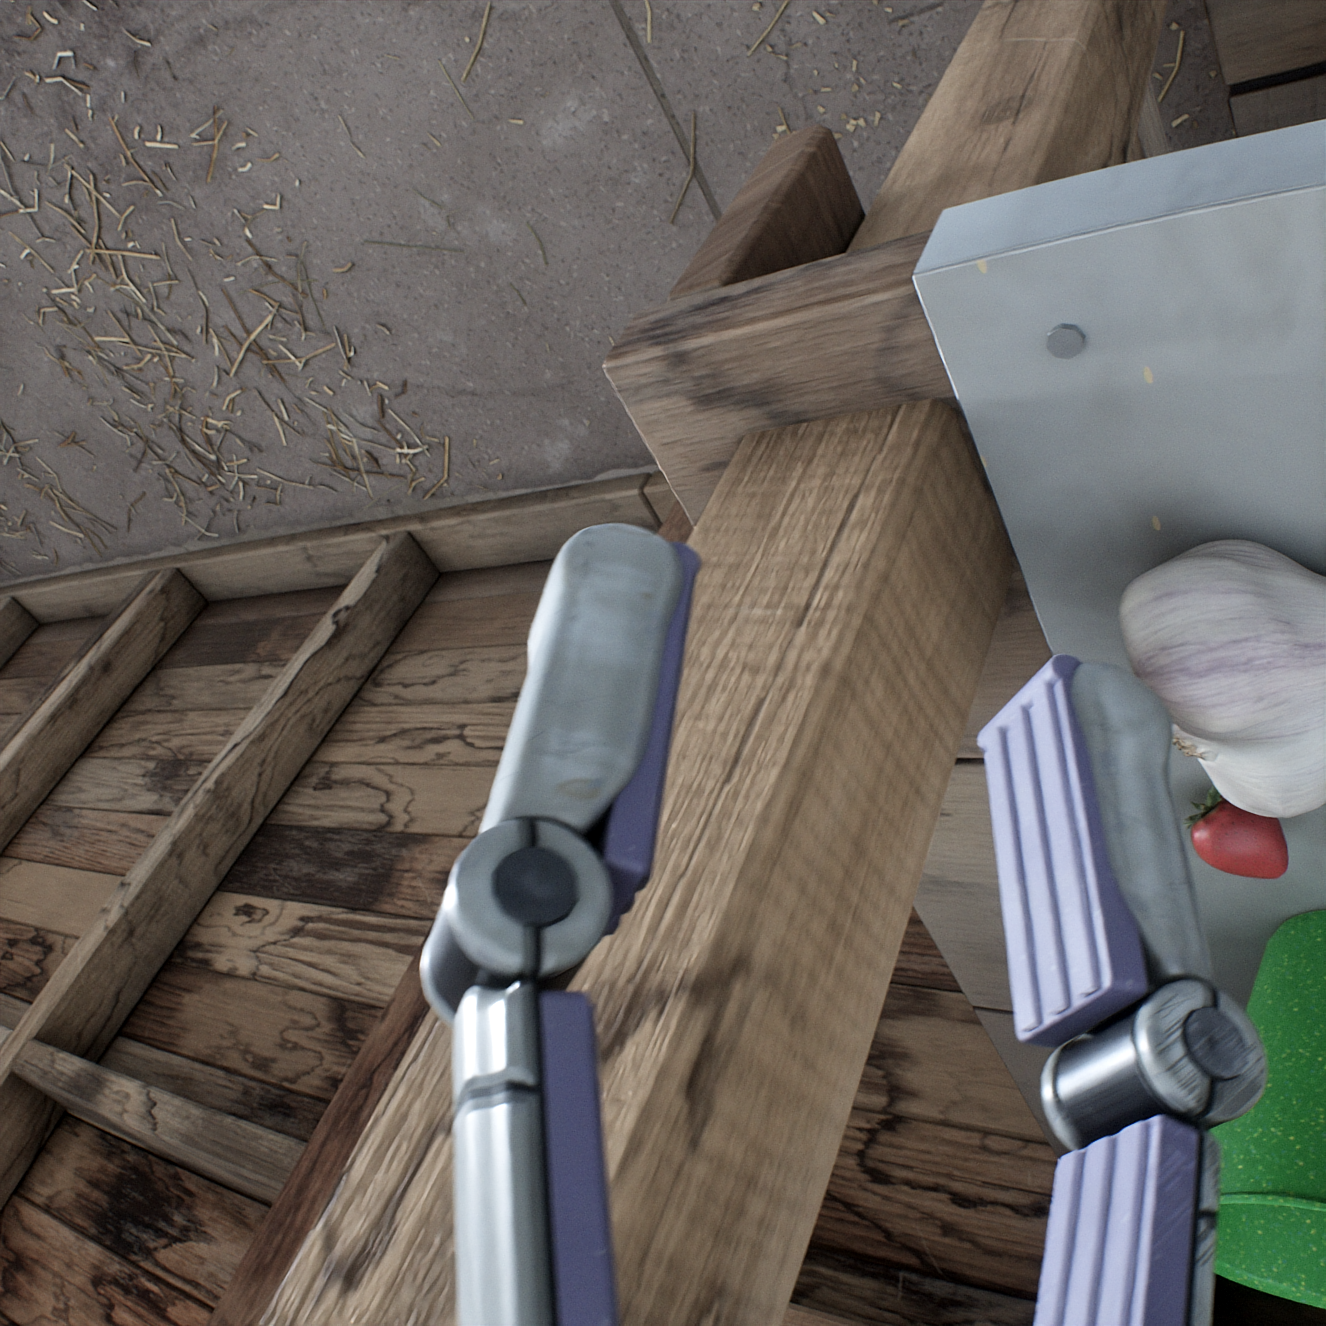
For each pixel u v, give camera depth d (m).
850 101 0.966
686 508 0.334
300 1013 1.129
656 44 0.993
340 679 1.508
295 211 1.303
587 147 1.098
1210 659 0.234
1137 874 0.100
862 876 0.225
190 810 1.334
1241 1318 0.491
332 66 1.135
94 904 1.468
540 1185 0.072
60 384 1.757
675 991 0.184
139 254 1.457
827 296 0.269
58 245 1.508
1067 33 0.408
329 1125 0.739
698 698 0.234
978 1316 0.655
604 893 0.084
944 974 0.827
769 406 0.294
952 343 0.258
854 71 0.945
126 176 1.362
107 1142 1.127
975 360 0.259
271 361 1.511
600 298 1.228
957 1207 0.708
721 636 0.246
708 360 0.291
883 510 0.251
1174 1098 0.089
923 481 0.258
